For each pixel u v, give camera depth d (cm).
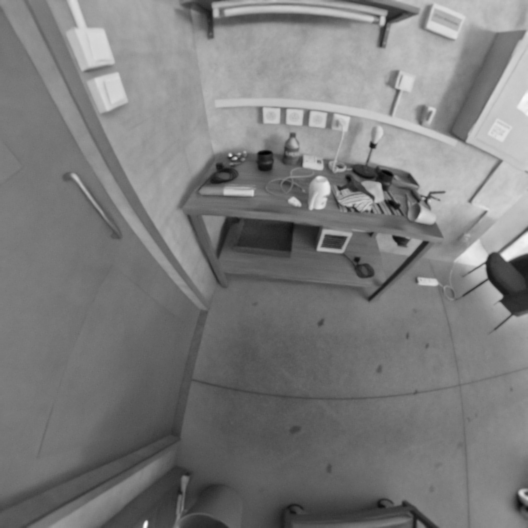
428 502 49.3
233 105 78.2
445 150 77.7
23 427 16.0
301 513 51.1
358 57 53.6
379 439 79.6
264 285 143.0
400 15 29.7
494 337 108.4
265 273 123.6
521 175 67.9
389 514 40.8
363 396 96.9
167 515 41.9
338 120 77.1
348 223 70.8
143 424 58.5
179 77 53.5
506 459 50.9
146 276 69.6
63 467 20.7
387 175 82.9
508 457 51.2
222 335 120.4
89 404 35.3
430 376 99.2
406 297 136.7
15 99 13.2
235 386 101.7
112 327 50.1
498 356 98.0
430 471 61.1
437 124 67.9
